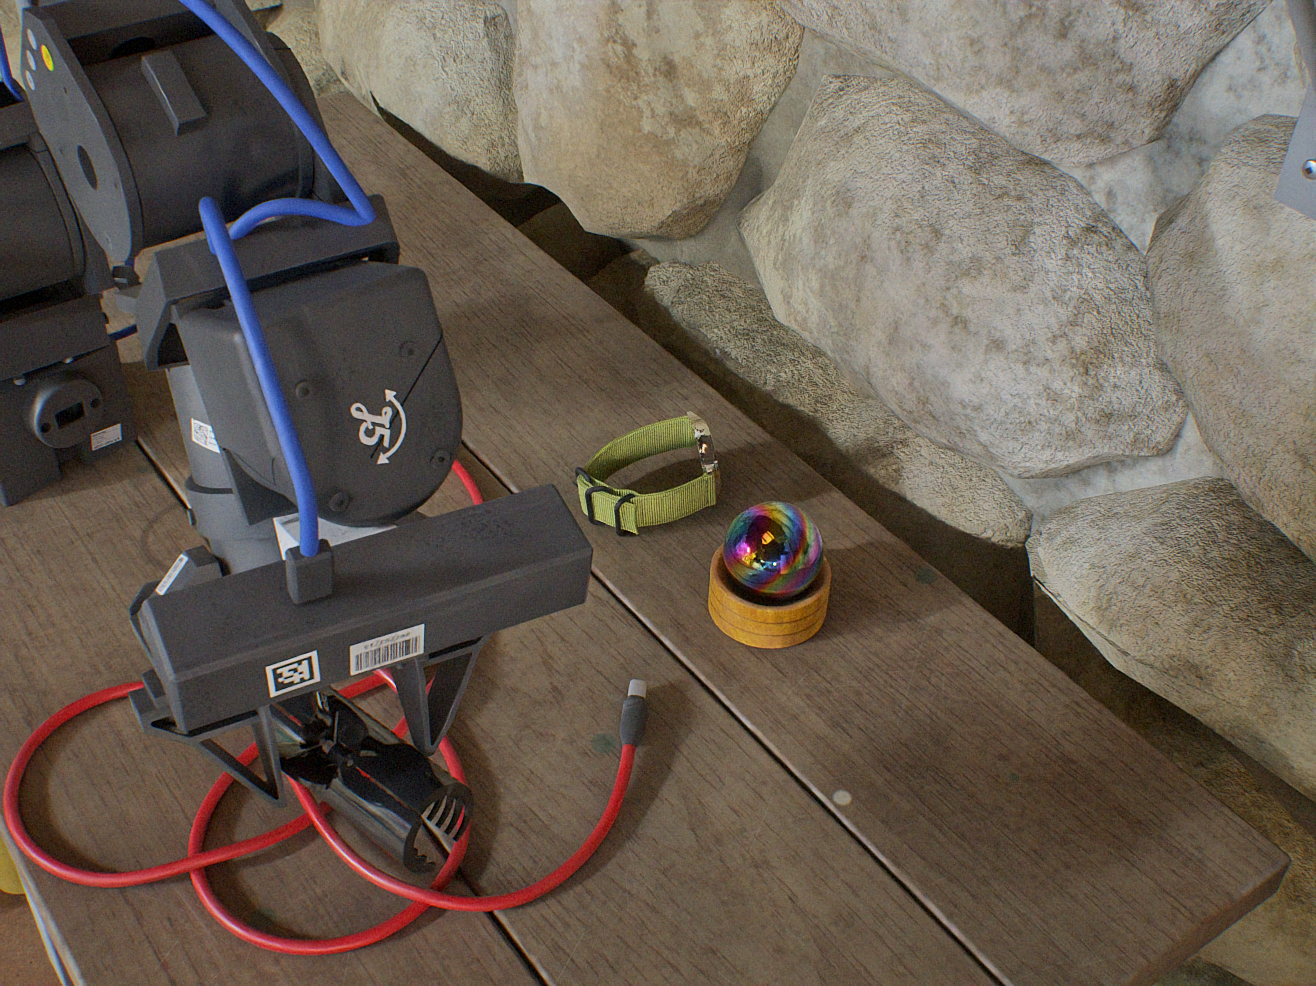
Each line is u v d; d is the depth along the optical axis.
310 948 0.641
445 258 1.058
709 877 0.681
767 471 0.895
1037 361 0.772
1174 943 0.663
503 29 1.168
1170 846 0.702
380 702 0.752
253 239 0.481
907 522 0.909
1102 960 0.655
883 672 0.778
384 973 0.639
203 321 0.456
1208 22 0.663
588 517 0.849
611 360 0.973
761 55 0.913
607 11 0.959
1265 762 0.759
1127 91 0.698
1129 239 0.760
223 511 0.512
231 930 0.649
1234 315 0.641
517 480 0.882
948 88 0.741
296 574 0.425
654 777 0.722
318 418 0.449
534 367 0.965
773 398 0.976
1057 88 0.710
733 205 1.020
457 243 1.073
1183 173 0.720
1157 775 0.733
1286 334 0.627
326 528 0.482
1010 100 0.723
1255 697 0.716
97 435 0.874
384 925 0.650
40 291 0.861
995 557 0.903
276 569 0.443
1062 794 0.722
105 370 0.859
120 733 0.732
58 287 0.827
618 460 0.874
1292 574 0.721
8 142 0.760
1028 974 0.649
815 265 0.862
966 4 0.716
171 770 0.716
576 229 1.153
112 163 0.463
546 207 1.226
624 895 0.672
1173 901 0.679
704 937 0.657
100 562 0.819
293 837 0.690
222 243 0.410
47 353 0.826
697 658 0.781
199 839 0.680
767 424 0.970
